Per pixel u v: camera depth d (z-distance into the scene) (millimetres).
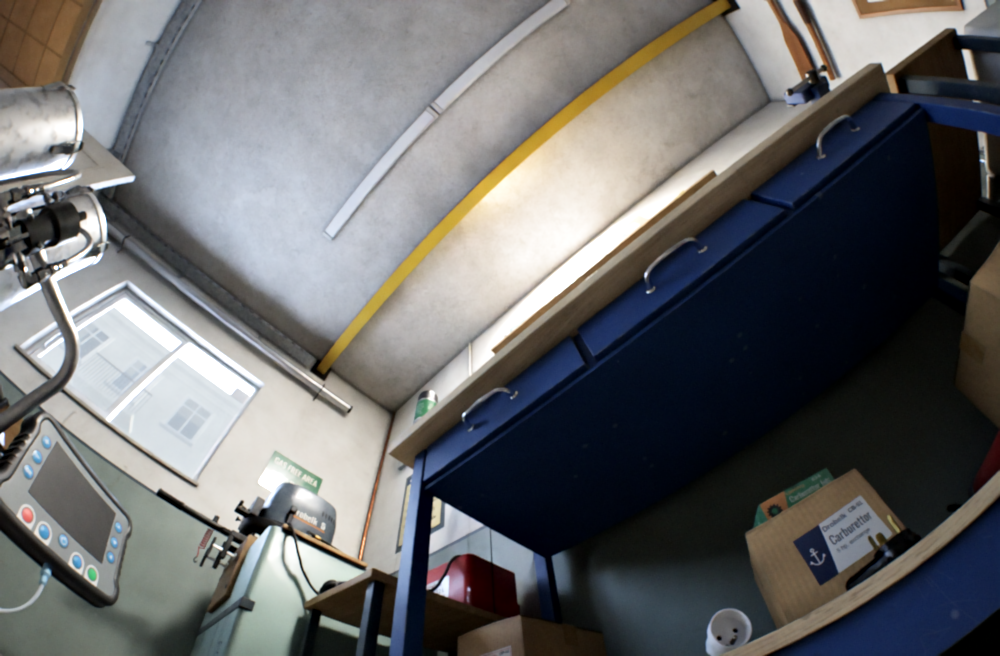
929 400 436
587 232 2349
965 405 350
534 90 1723
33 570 736
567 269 2380
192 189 1956
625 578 893
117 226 1824
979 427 308
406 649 518
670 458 753
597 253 2177
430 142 1952
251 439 2069
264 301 2626
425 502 785
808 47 877
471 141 1954
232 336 2368
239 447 1967
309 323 2783
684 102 1666
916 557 134
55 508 290
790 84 1233
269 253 2373
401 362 3056
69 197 294
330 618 886
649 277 556
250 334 2392
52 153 233
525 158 1920
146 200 1924
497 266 2531
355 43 1476
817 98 382
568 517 885
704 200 514
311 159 1962
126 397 1540
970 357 257
